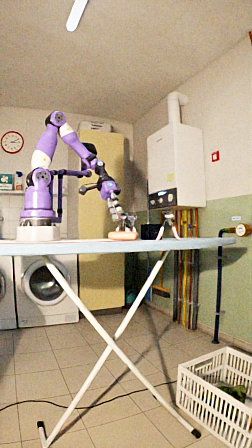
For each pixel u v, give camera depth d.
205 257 2.100
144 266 3.092
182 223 2.234
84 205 2.477
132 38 1.634
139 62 1.953
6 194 2.587
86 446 0.839
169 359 1.633
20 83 2.181
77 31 1.536
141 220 3.154
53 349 1.786
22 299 2.169
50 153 0.799
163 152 2.090
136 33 1.576
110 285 2.595
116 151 2.617
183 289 2.379
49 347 1.817
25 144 2.741
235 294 1.779
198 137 2.051
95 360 1.638
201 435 0.877
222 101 1.822
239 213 1.750
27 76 2.076
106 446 0.843
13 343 1.836
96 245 0.675
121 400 1.179
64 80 2.211
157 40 1.649
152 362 1.601
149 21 1.442
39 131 2.805
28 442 0.829
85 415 1.048
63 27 1.480
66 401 1.155
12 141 2.656
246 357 1.141
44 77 2.126
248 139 1.629
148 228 0.883
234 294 1.788
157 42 1.673
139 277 3.213
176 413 0.991
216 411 0.875
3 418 0.960
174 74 2.120
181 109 2.330
